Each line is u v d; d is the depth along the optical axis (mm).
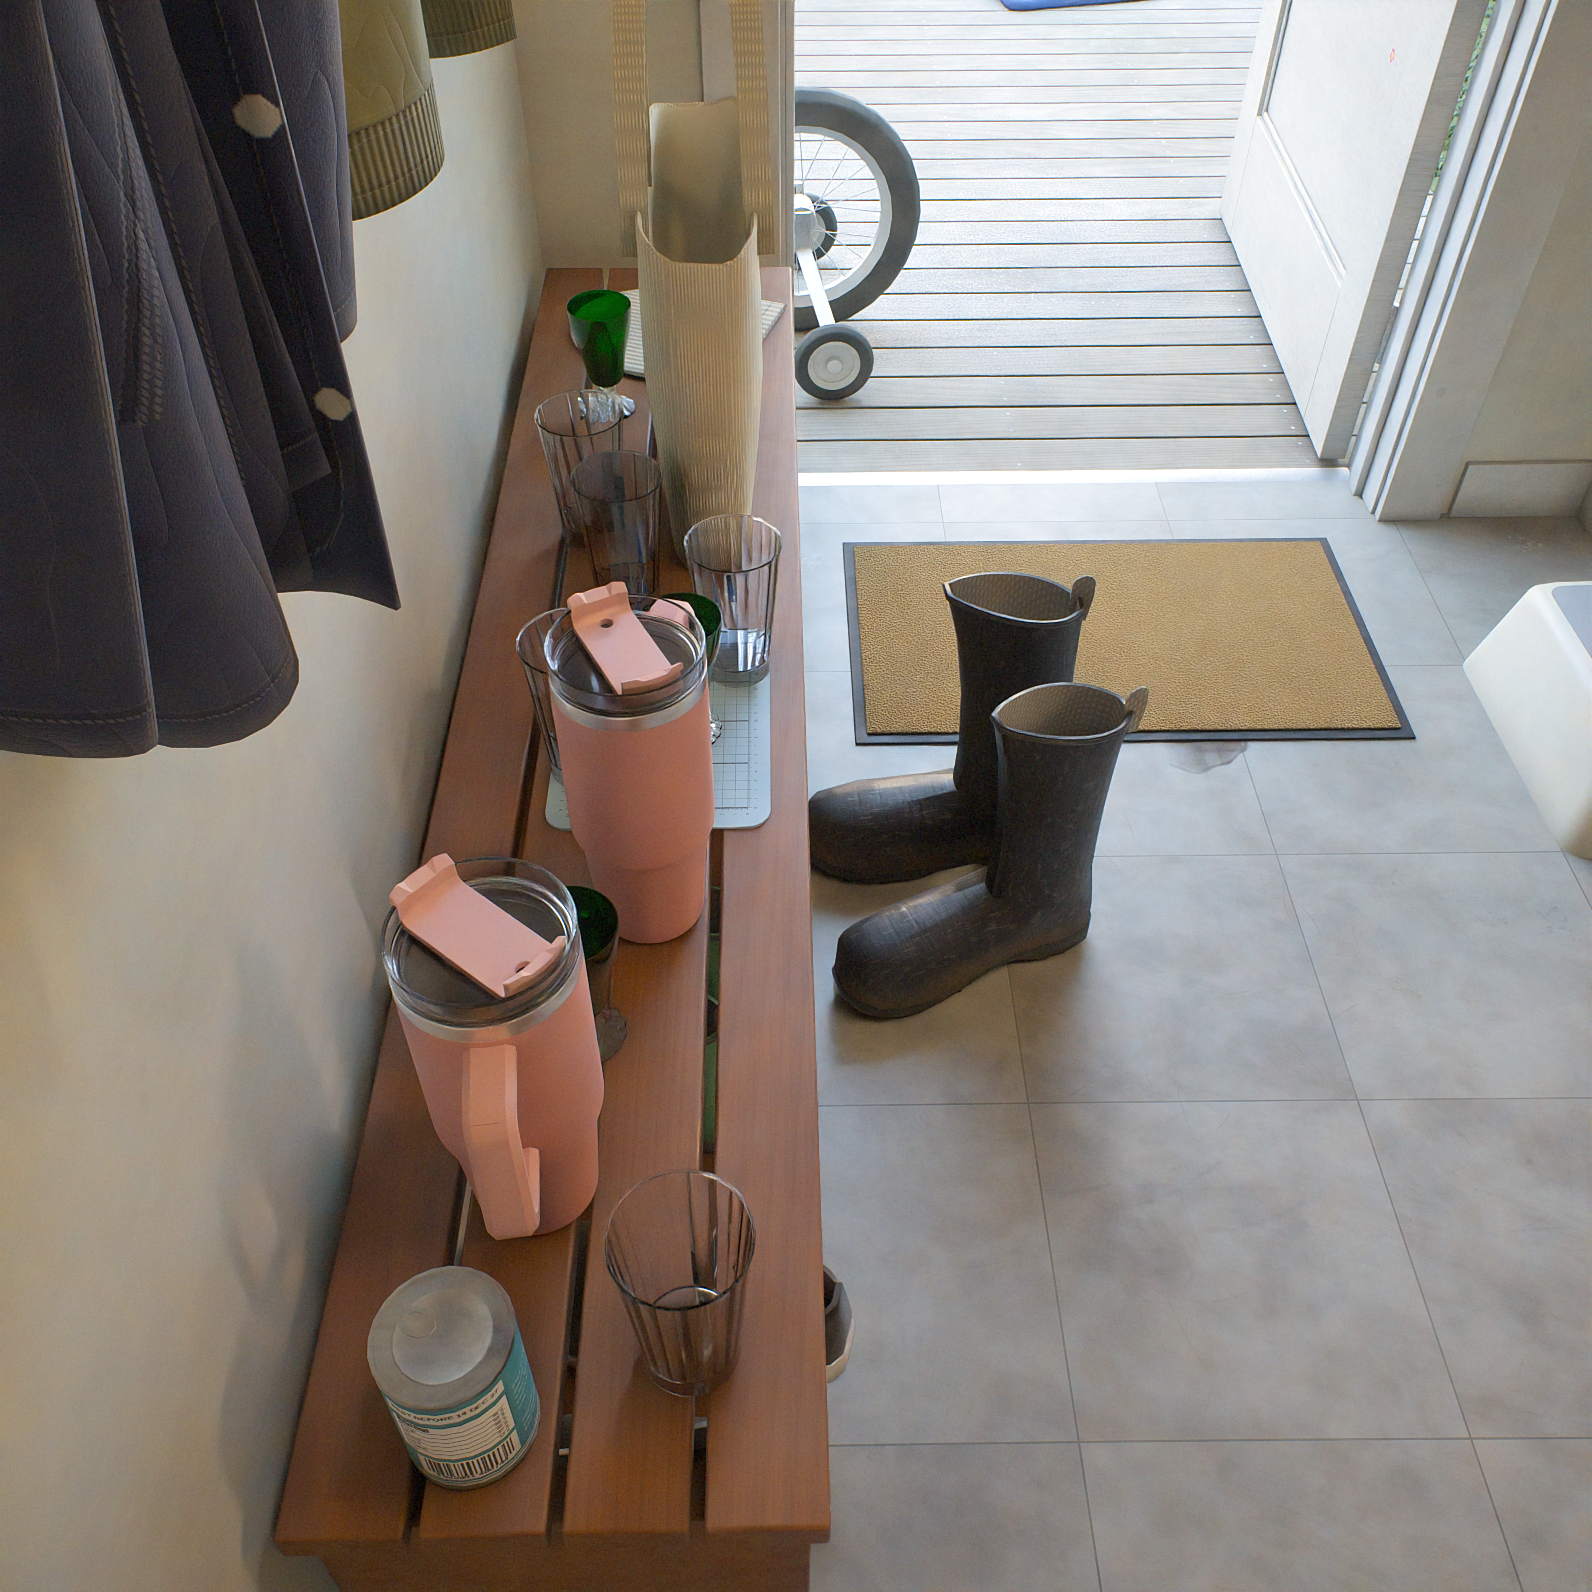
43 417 398
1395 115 2014
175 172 494
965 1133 1471
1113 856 1730
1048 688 1400
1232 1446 1263
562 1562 870
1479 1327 1337
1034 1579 1190
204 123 501
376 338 1102
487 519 1518
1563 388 2066
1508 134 1807
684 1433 834
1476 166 1875
